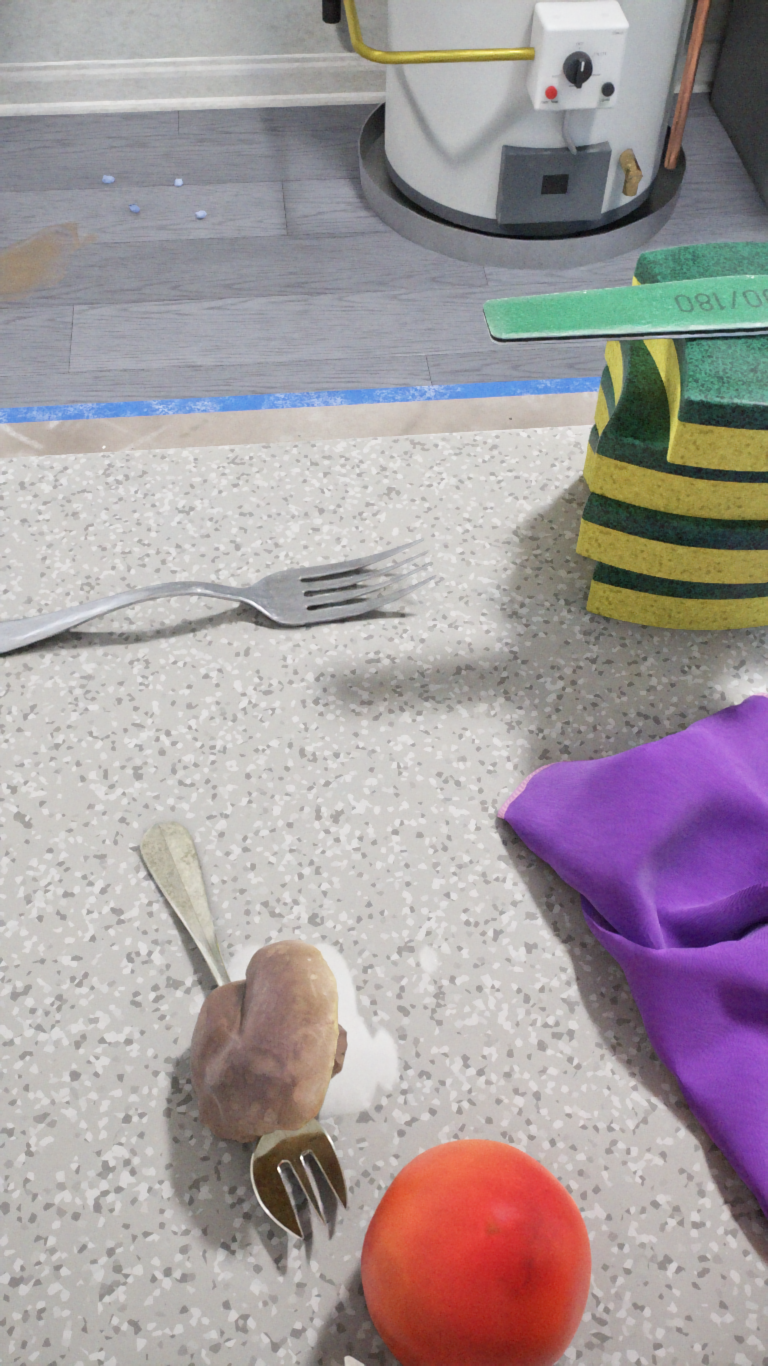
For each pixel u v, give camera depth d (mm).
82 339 2043
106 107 2487
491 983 383
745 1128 345
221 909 397
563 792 407
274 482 518
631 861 379
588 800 398
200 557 491
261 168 2376
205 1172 347
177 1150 350
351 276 2166
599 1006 379
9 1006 375
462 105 2040
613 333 404
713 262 434
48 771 428
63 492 512
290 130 2465
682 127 2118
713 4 2476
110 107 2488
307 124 2480
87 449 1878
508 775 430
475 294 2140
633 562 450
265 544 496
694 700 452
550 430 542
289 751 435
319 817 419
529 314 408
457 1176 301
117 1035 371
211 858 408
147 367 2002
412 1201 300
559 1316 290
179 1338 321
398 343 2053
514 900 401
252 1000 341
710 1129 352
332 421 1928
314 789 425
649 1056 370
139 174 2355
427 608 477
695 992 360
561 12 1857
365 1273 304
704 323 407
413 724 443
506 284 2160
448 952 389
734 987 362
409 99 2118
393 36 2100
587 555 457
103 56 2430
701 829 398
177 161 2386
